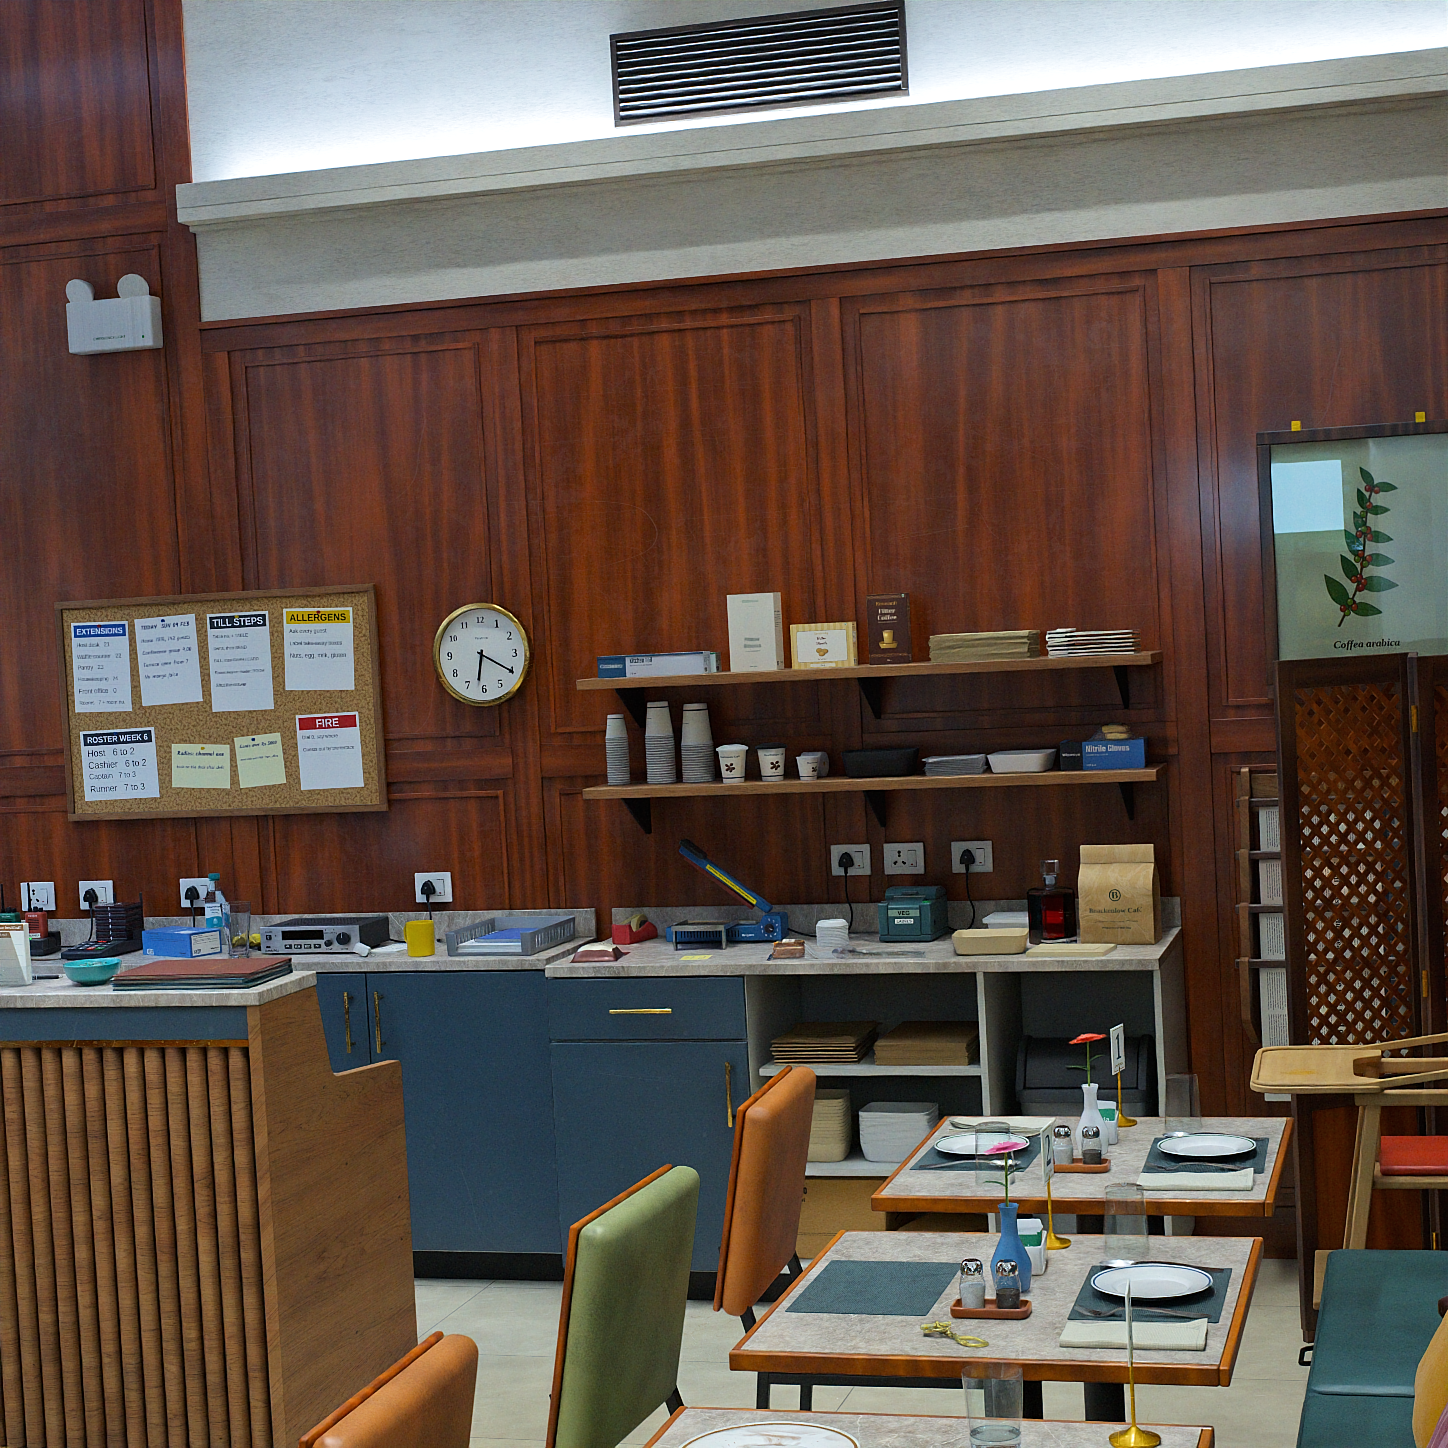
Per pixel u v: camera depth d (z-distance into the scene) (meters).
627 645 7.130
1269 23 6.554
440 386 7.239
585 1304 3.792
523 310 7.146
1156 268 6.658
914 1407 5.634
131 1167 5.240
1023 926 6.647
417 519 7.282
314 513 7.369
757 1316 6.433
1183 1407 5.536
